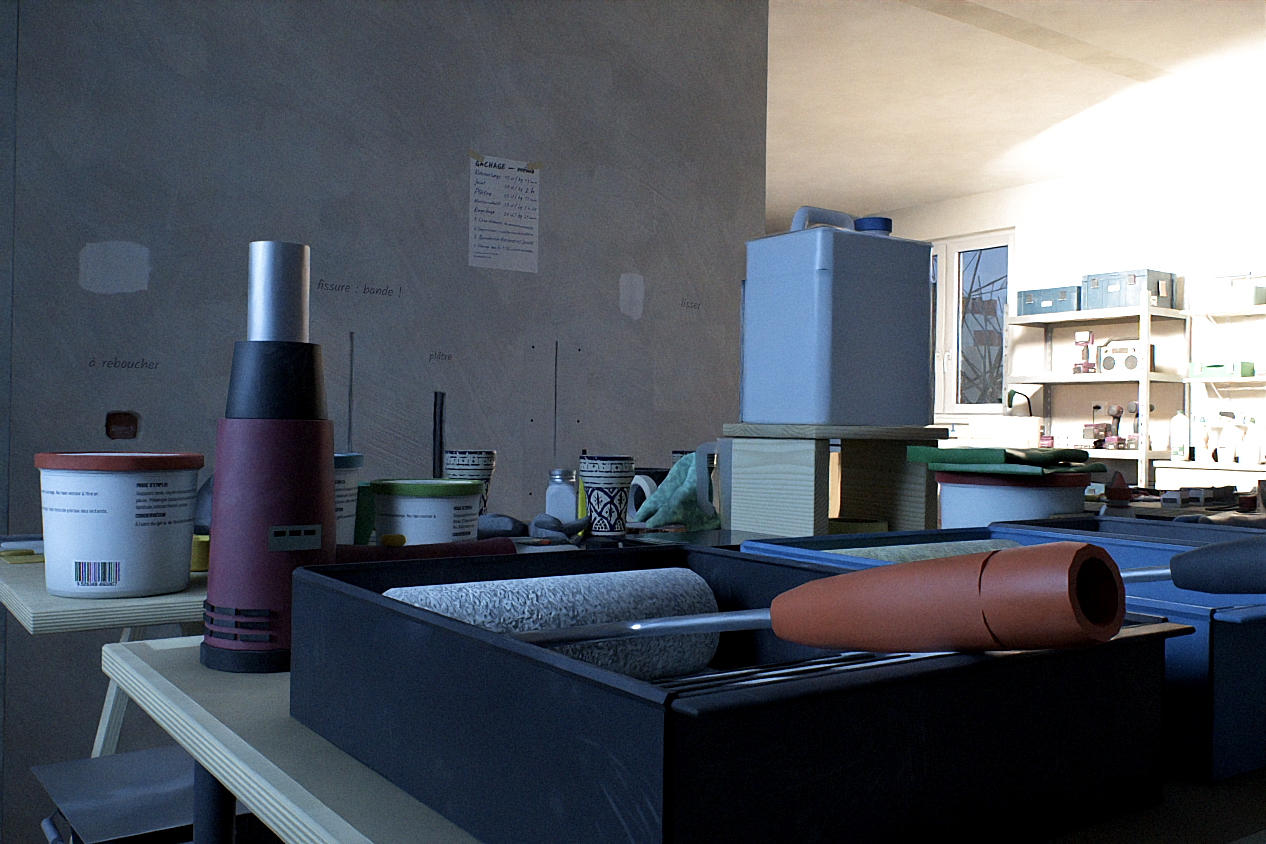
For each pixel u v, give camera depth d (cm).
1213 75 494.2
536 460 311.8
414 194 290.7
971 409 757.7
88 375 247.1
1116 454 616.6
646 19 332.5
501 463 305.6
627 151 328.8
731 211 351.5
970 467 105.0
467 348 299.6
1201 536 89.7
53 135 242.9
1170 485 589.7
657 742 30.5
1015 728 38.5
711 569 66.0
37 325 241.3
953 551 74.4
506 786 37.1
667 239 337.3
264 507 64.2
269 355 65.1
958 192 746.1
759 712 31.9
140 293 253.1
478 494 123.7
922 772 35.8
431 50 293.3
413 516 119.3
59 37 243.5
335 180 278.7
